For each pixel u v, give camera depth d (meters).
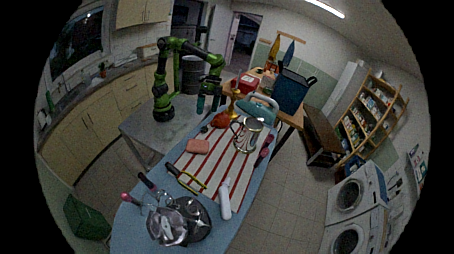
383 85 0.875
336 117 2.256
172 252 0.209
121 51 1.024
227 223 0.318
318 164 1.672
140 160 0.969
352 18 0.572
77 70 0.491
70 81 0.424
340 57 1.897
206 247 0.249
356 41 1.203
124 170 1.050
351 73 1.567
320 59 2.255
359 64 1.416
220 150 0.515
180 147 0.484
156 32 1.351
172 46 0.437
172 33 2.832
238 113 0.722
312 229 0.951
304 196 1.284
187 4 2.366
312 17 1.588
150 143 0.637
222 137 0.568
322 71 2.411
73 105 0.435
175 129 0.754
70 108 0.403
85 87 0.607
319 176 1.540
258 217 1.058
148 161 1.111
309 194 1.309
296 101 0.776
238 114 0.712
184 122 0.813
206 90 0.461
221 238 0.279
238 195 0.393
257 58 3.081
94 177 0.797
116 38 0.807
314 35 1.942
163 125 0.755
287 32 2.244
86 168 0.770
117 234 0.171
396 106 0.612
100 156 1.015
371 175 0.661
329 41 1.819
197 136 0.542
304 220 1.046
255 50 2.954
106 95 0.849
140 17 0.765
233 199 0.380
